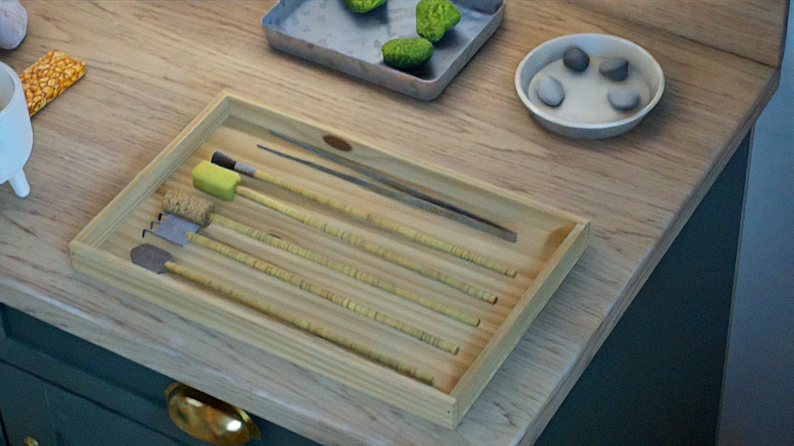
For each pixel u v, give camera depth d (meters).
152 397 1.755
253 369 1.574
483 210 1.695
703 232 1.868
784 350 2.088
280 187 1.719
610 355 1.726
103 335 1.630
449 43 1.875
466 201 1.702
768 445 2.198
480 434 1.514
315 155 1.758
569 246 1.622
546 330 1.593
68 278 1.660
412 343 1.581
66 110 1.827
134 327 1.614
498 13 1.867
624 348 1.759
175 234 1.668
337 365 1.546
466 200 1.701
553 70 1.835
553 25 1.894
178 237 1.665
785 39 1.828
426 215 1.693
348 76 1.848
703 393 2.089
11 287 1.662
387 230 1.681
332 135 1.744
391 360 1.558
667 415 1.981
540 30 1.889
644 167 1.736
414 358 1.569
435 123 1.792
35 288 1.652
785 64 1.846
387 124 1.794
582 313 1.606
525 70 1.817
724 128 1.771
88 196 1.736
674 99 1.804
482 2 1.896
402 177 1.728
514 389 1.547
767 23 1.804
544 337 1.587
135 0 1.951
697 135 1.765
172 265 1.648
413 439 1.513
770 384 2.133
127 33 1.911
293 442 1.677
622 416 1.830
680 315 1.895
